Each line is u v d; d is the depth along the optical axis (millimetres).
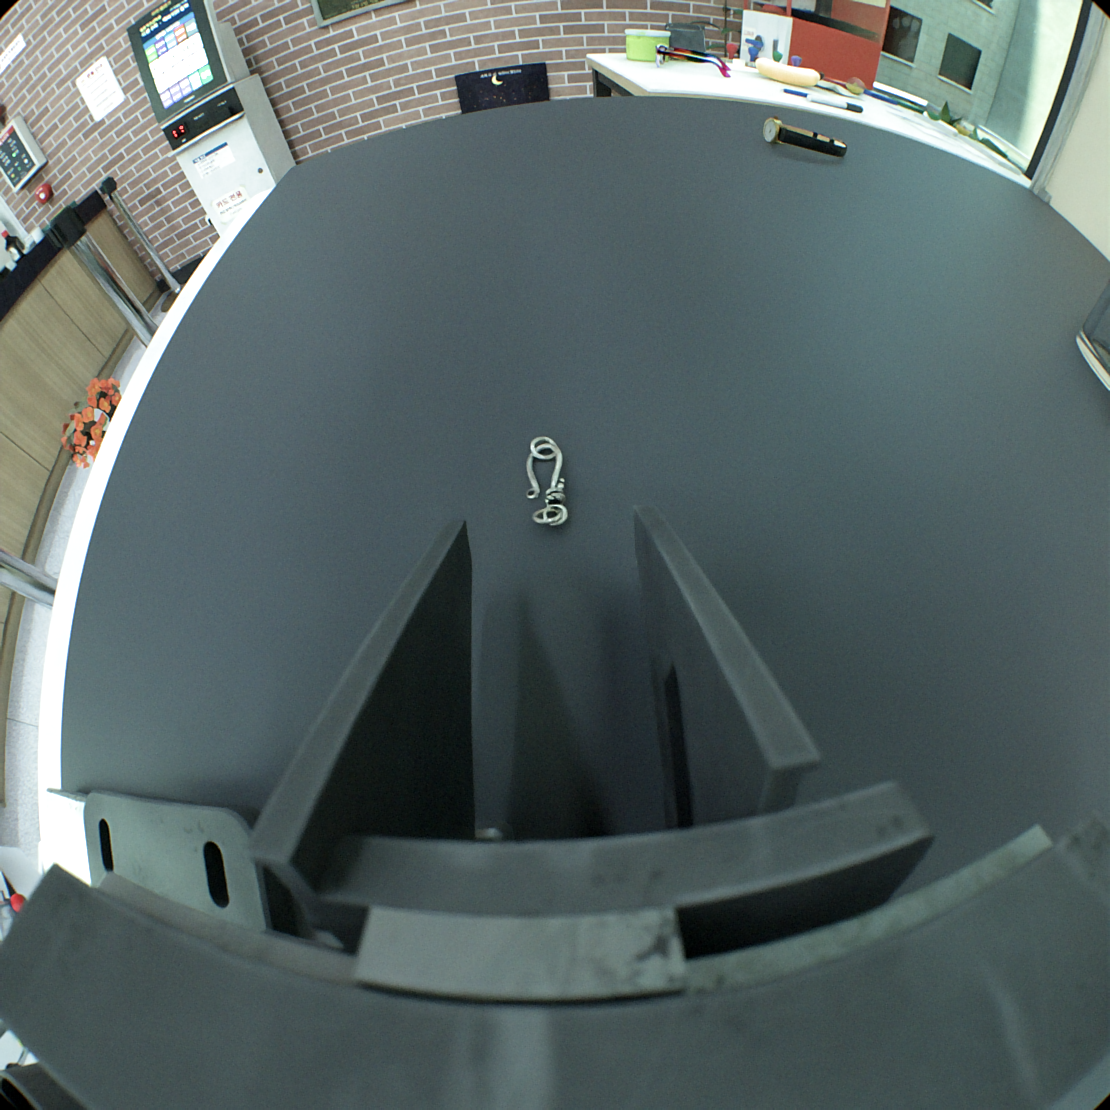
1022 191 293
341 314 172
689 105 300
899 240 180
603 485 124
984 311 154
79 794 88
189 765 100
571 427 133
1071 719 79
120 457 158
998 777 79
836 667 99
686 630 59
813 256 168
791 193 200
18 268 818
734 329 147
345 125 1438
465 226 194
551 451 130
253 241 236
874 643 100
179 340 192
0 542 973
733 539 115
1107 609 89
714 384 136
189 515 136
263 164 1264
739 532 115
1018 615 96
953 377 134
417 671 60
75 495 1278
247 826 73
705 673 50
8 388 953
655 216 186
